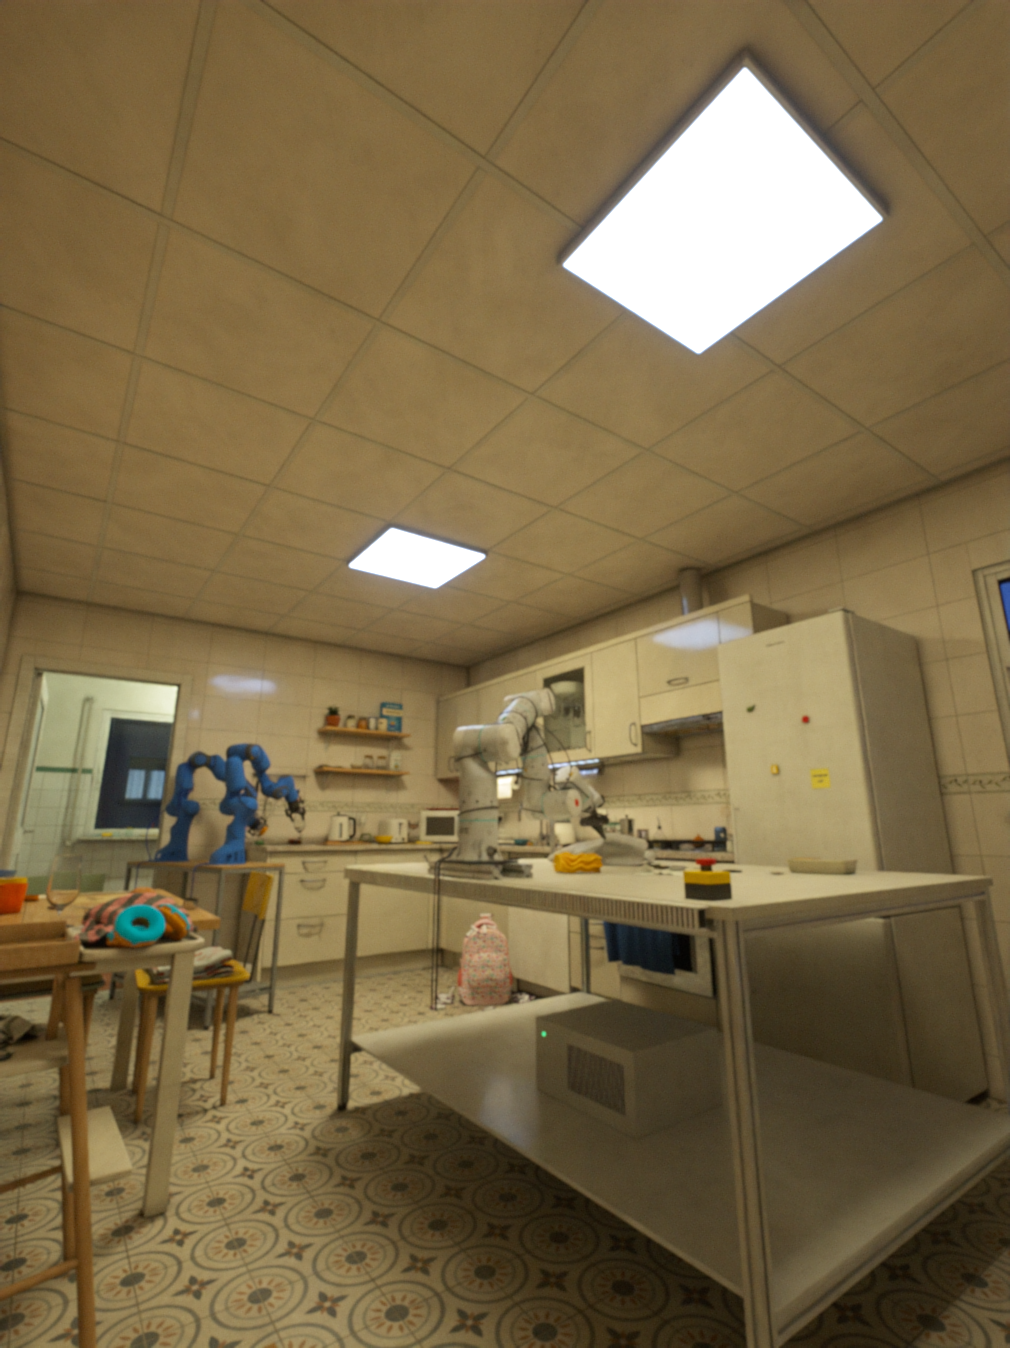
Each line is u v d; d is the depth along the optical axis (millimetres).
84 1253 1194
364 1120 2270
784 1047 2480
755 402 2357
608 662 4083
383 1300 1401
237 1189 1835
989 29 1259
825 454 2683
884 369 2189
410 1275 1479
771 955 2575
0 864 3899
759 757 2743
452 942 4660
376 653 5618
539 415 2430
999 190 1576
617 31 1262
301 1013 3601
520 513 3181
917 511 2987
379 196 1590
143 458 2707
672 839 3859
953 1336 1299
